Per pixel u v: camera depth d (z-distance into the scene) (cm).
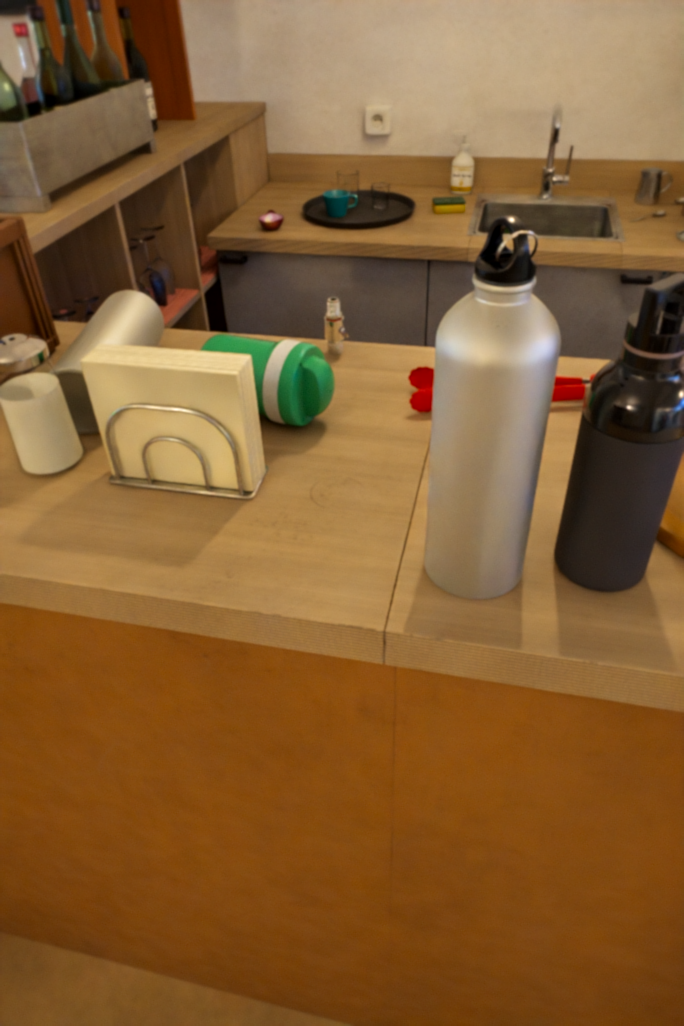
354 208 223.0
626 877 78.3
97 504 66.9
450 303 206.7
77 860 112.0
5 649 78.5
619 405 46.4
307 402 73.5
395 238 200.4
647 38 206.6
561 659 51.0
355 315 215.7
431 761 73.1
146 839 101.1
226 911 110.9
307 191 241.9
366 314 214.7
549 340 43.6
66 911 128.5
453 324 44.6
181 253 203.1
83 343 76.2
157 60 209.3
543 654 51.2
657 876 76.8
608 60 212.0
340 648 55.8
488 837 79.7
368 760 75.6
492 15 211.7
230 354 62.2
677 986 91.8
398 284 206.7
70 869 115.1
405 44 221.2
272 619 55.6
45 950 143.1
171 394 62.1
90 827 103.0
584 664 50.8
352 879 94.0
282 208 227.1
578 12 206.6
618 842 74.5
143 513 65.6
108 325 79.9
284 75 234.1
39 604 61.4
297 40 227.1
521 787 72.3
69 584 58.7
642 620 53.4
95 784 94.0
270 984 127.6
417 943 101.9
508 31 213.2
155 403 63.1
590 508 51.6
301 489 67.7
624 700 52.1
